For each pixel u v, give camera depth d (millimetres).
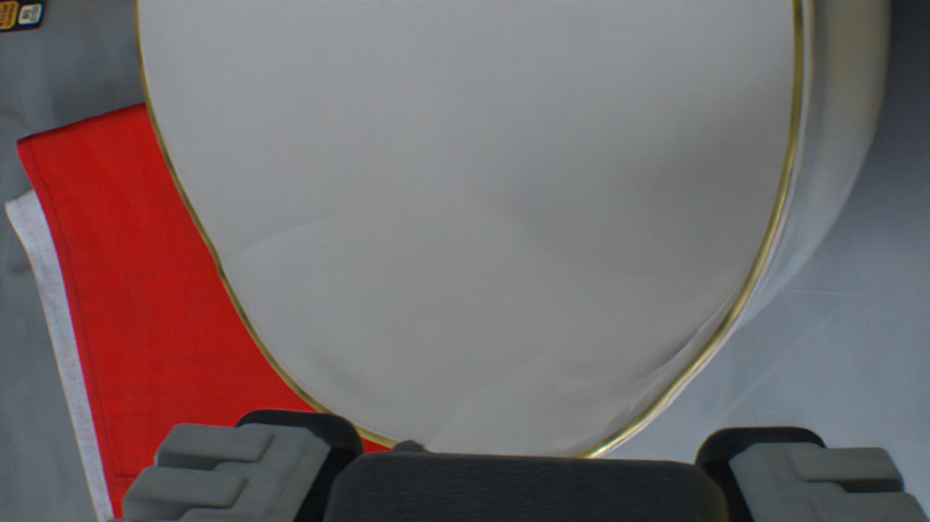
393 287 496
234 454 196
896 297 462
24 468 744
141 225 649
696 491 111
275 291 488
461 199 516
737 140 469
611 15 490
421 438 452
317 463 199
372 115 519
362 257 499
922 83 448
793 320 484
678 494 110
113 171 651
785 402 490
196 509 186
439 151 521
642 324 472
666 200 486
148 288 652
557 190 508
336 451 202
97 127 648
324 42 516
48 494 735
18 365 734
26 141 680
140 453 672
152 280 650
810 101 362
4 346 739
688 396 512
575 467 113
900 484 194
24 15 680
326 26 516
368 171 514
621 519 107
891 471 195
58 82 687
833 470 195
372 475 112
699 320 456
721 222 472
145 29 494
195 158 497
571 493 110
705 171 477
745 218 466
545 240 507
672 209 484
